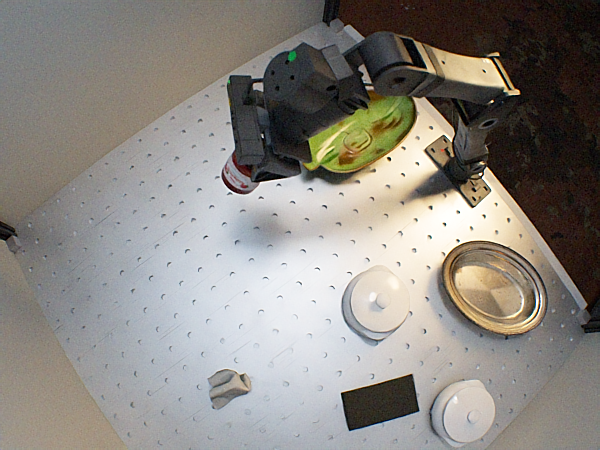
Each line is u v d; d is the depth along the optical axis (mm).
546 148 1981
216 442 810
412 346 880
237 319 886
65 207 942
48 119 741
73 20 592
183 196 958
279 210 956
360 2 2196
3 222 873
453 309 904
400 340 883
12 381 577
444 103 2021
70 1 554
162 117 1014
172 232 934
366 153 988
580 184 1932
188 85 985
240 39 962
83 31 629
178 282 903
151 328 873
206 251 925
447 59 509
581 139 2014
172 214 945
